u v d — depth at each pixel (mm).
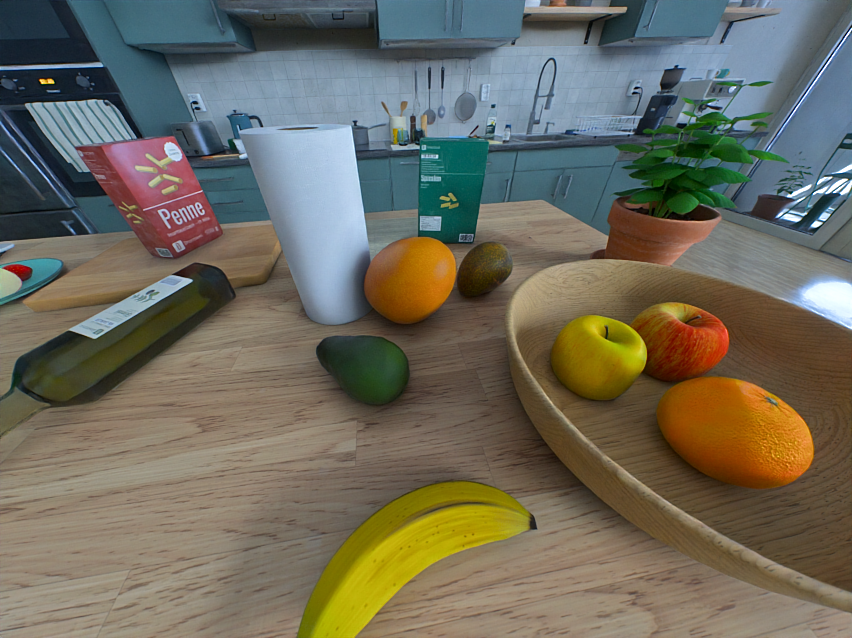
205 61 1733
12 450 242
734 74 2221
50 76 1283
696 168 316
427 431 246
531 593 164
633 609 157
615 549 178
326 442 241
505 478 214
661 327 250
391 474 219
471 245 557
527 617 156
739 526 176
